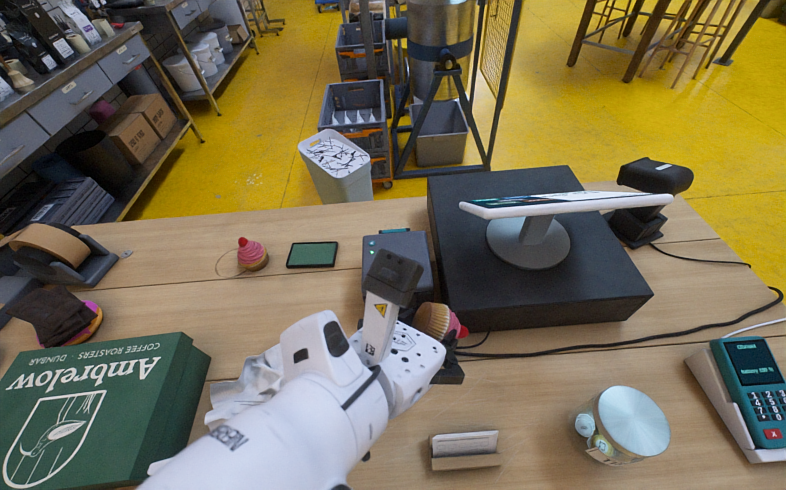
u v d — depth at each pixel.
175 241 0.782
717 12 4.137
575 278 0.527
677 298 0.601
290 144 2.719
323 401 0.234
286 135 2.819
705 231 0.700
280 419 0.209
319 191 1.861
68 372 0.473
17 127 1.415
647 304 0.597
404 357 0.329
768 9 3.843
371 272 0.282
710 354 0.486
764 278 1.620
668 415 0.479
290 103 3.217
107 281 0.714
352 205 0.826
